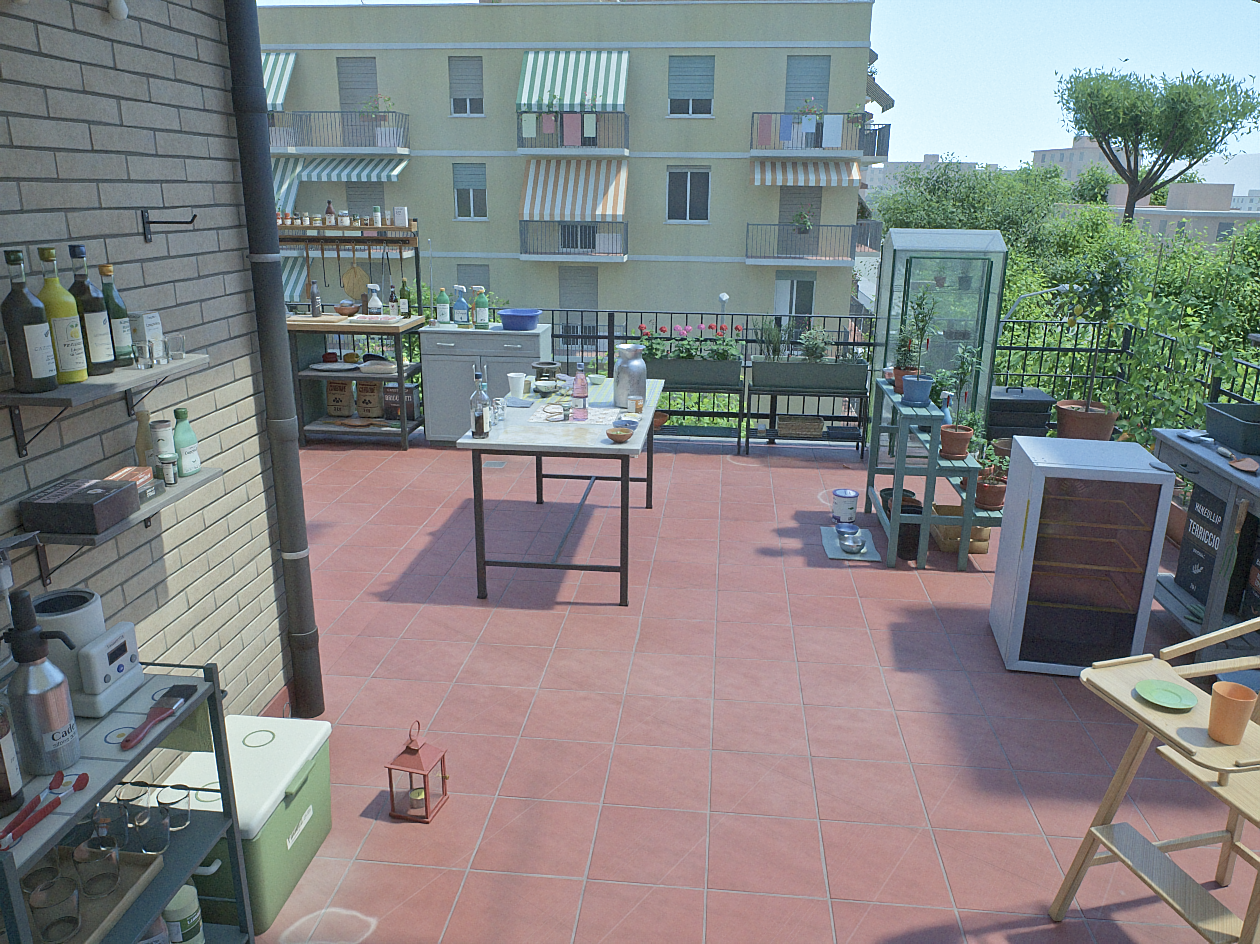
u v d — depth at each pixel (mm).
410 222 6694
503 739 3190
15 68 1922
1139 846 2202
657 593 4359
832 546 4936
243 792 2341
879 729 3273
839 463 6482
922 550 4647
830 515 5437
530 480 6027
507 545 4925
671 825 2766
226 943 2133
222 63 2704
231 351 2821
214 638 2791
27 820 1498
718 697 3470
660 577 4540
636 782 2966
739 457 6600
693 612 4167
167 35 2437
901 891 2512
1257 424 3552
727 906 2454
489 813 2812
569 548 4894
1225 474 3416
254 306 2948
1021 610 3588
